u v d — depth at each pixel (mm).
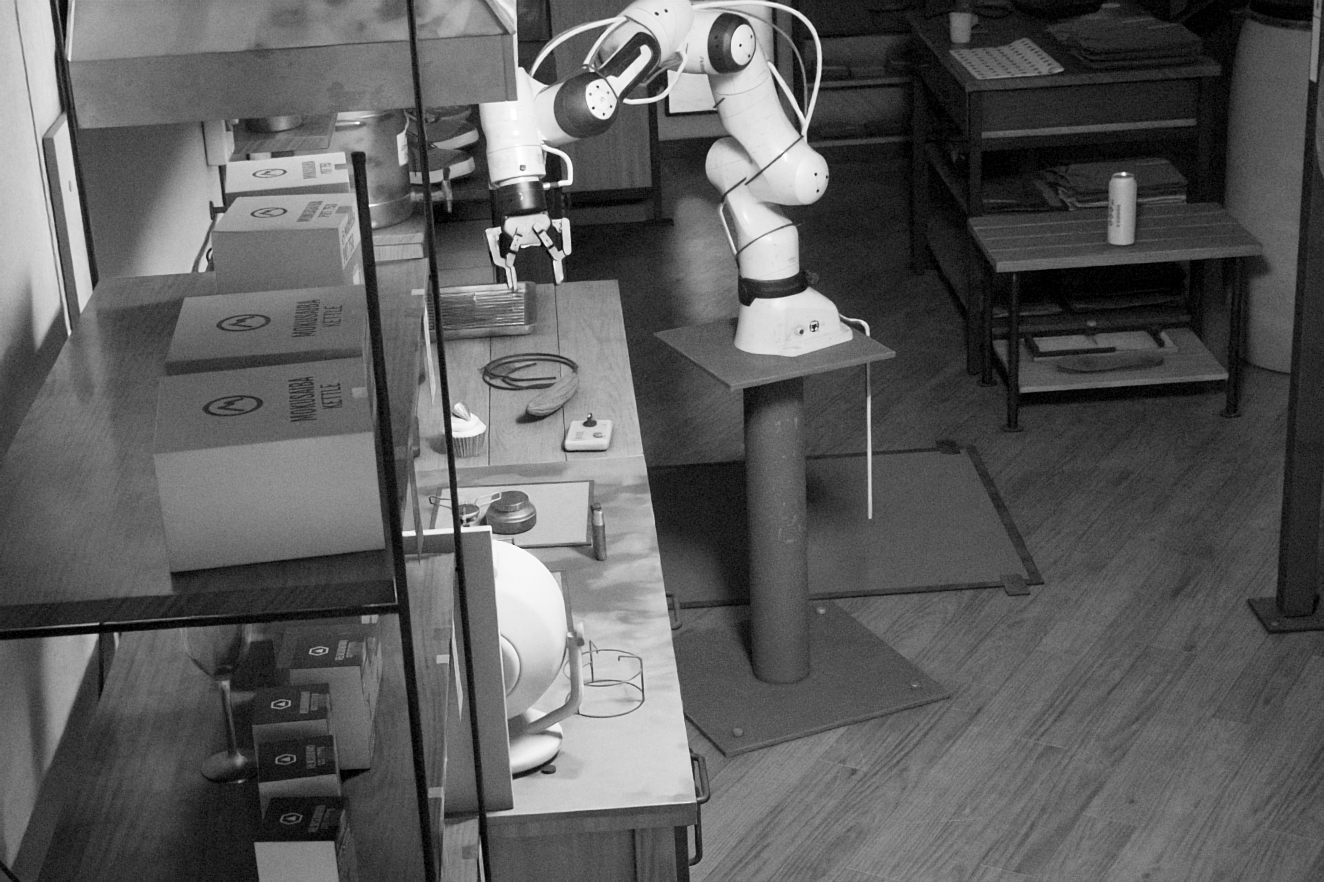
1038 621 4792
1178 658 4607
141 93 2328
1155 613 4796
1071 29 6300
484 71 2334
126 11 2345
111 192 2504
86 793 1973
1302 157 5770
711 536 5272
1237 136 5920
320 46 2318
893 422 5876
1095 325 6119
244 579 1592
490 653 2477
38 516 1716
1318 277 4439
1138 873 3899
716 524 5333
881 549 5155
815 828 4089
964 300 6338
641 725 2714
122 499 1738
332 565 1605
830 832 4073
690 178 8148
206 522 1598
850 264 7121
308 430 1599
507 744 2520
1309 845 3950
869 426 4500
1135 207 5628
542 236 3679
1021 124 5934
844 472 5578
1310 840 3964
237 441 1587
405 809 1919
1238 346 5724
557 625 2581
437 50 2324
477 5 2341
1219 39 9728
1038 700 4478
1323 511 5224
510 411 3702
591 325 4075
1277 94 5759
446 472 3476
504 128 3648
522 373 3865
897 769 4263
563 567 3137
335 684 1953
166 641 2239
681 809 2549
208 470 1584
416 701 1610
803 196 4139
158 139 2831
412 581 2336
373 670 2060
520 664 2547
